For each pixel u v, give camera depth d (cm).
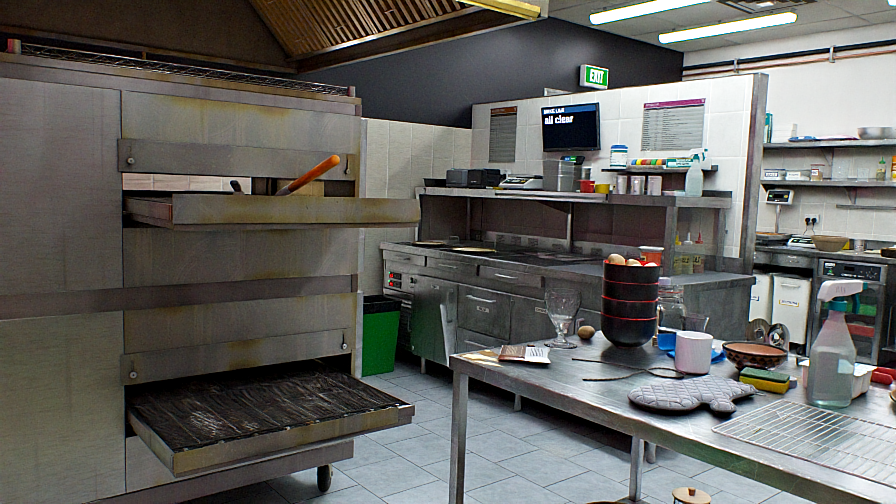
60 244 205.1
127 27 382.9
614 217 443.5
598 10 565.4
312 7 379.4
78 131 205.0
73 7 365.4
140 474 226.7
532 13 271.9
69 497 213.8
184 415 229.4
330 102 256.6
